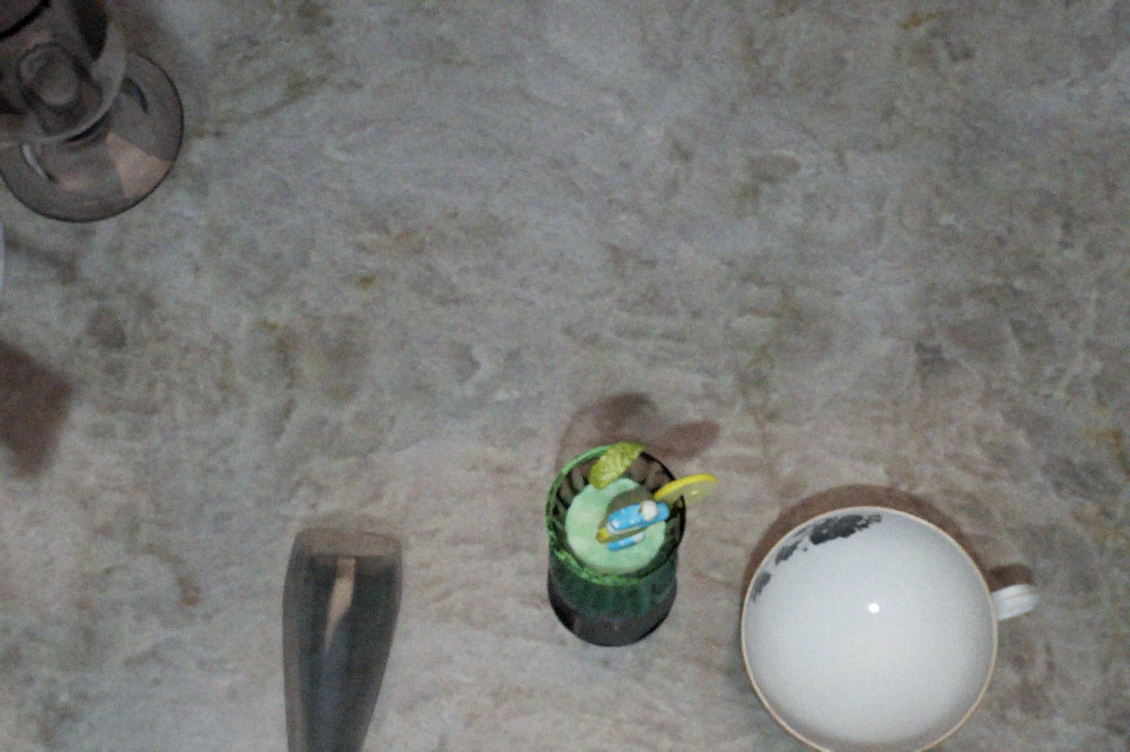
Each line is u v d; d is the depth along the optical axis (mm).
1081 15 1212
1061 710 1137
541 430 1167
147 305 1182
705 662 1143
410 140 1200
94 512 1160
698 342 1176
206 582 1152
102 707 1140
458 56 1209
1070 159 1196
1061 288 1181
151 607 1150
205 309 1182
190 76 1208
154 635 1147
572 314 1180
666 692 1140
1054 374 1172
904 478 1161
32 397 1173
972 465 1162
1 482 1164
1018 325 1177
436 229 1190
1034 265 1184
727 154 1197
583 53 1209
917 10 1213
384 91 1205
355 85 1206
